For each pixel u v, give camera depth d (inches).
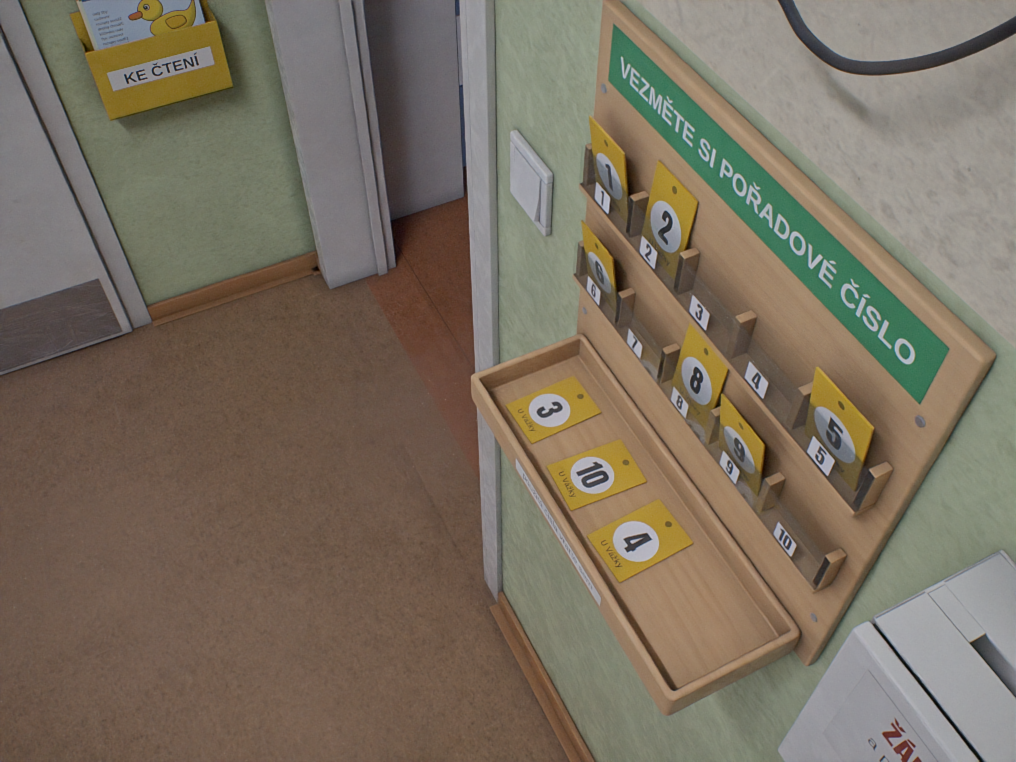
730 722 41.58
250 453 85.29
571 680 64.95
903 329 22.11
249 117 84.45
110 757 69.01
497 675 72.67
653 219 30.57
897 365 22.74
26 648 74.12
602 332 38.07
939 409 21.98
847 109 21.97
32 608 76.17
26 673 72.88
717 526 34.13
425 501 82.17
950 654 20.81
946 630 21.15
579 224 37.62
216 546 79.55
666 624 32.93
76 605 76.32
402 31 88.49
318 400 88.94
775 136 24.68
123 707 71.25
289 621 75.42
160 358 92.13
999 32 16.46
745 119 25.46
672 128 28.07
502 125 41.26
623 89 29.85
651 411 36.47
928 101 19.76
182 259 91.87
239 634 74.77
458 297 96.98
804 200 23.75
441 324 94.73
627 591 33.69
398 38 88.82
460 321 94.96
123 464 84.61
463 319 95.13
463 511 81.54
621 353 37.11
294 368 91.31
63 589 77.18
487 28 38.14
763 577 32.89
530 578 65.34
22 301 85.88
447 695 71.73
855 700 22.19
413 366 91.42
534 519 59.06
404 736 69.87
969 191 19.61
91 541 79.88
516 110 39.31
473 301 52.79
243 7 77.28
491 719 70.61
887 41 20.19
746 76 24.89
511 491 61.75
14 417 87.83
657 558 34.40
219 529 80.54
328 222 91.50
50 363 91.79
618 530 35.11
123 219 85.94
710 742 44.71
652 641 32.55
